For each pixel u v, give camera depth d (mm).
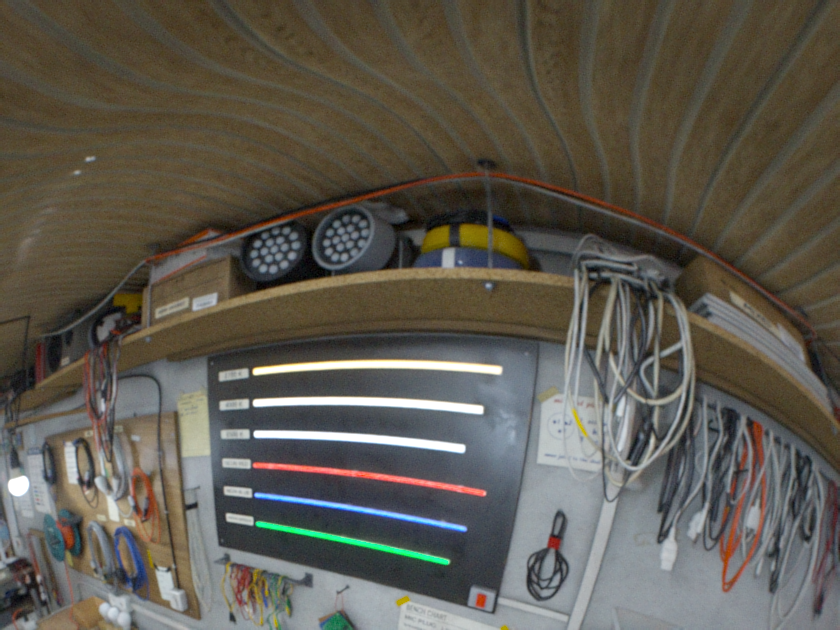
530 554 815
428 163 301
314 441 925
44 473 1598
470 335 655
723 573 548
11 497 2187
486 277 379
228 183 352
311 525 1046
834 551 341
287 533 1098
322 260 505
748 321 197
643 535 669
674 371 478
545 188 252
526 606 859
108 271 626
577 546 754
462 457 779
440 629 1014
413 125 176
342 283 466
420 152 266
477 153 235
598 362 358
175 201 375
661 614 712
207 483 1178
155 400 1124
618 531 694
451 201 432
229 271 558
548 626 865
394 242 468
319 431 905
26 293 525
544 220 415
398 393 774
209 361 946
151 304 653
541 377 633
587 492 694
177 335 726
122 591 1771
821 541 401
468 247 399
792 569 467
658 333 285
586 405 614
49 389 1119
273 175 349
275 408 929
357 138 233
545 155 172
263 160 288
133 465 1295
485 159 248
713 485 491
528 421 678
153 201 349
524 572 840
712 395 461
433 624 1018
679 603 680
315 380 844
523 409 671
